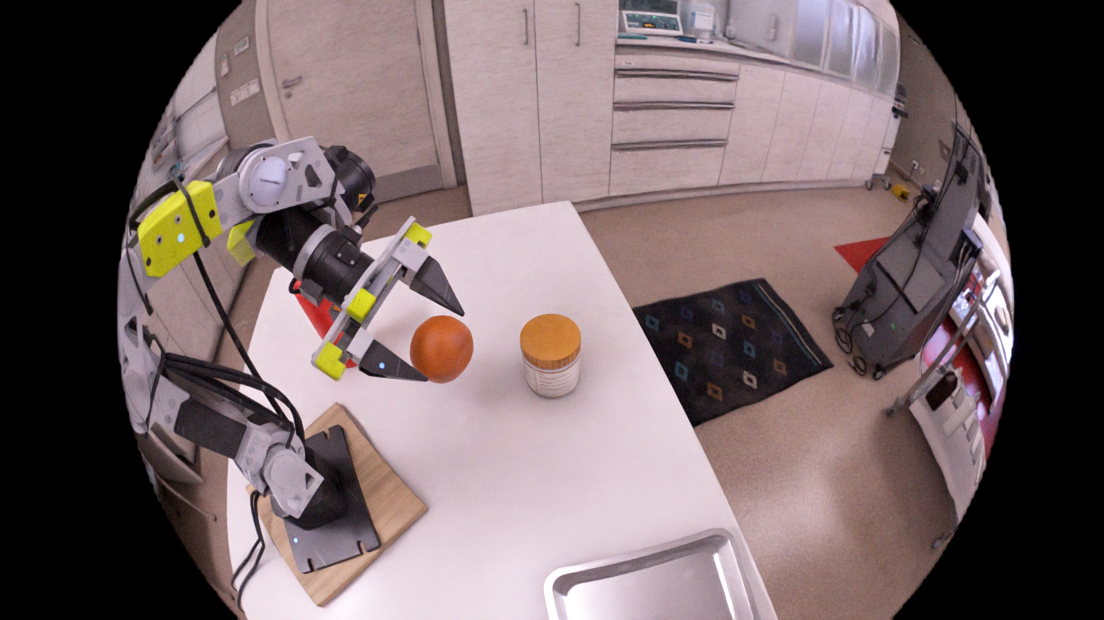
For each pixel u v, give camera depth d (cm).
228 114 148.8
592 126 180.0
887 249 127.3
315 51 151.2
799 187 253.3
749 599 29.7
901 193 261.4
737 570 32.4
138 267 11.5
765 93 184.1
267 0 104.6
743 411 135.0
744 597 30.2
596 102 170.8
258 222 25.3
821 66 173.0
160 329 98.0
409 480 42.8
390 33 162.4
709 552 36.2
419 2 153.6
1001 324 62.9
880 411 128.0
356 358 29.3
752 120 196.8
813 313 167.9
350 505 37.7
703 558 35.9
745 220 220.4
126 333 10.6
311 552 32.7
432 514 40.0
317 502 32.4
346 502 37.9
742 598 30.5
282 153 21.5
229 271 170.1
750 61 170.3
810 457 119.2
